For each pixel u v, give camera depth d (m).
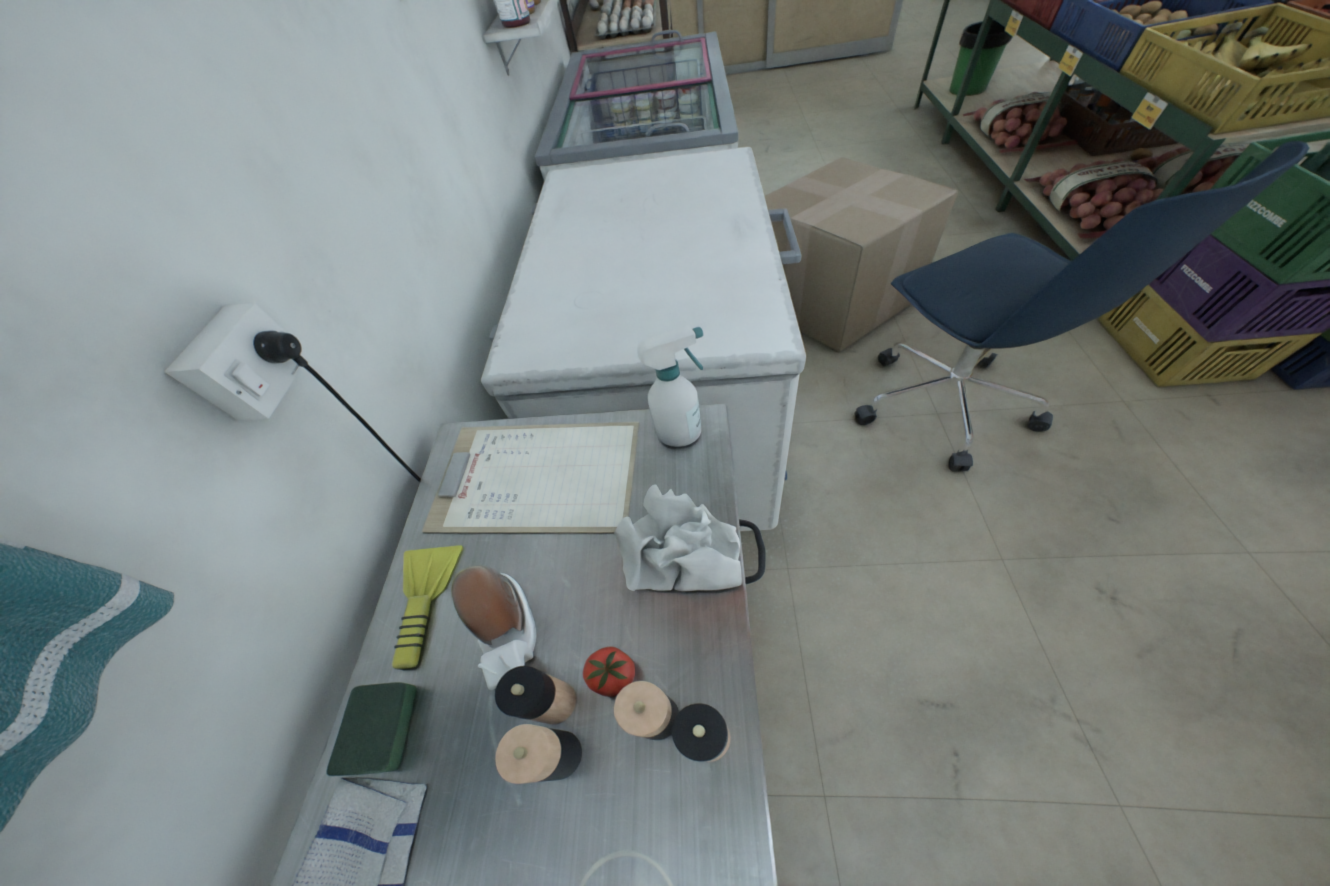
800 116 3.520
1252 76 1.420
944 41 4.045
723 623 0.626
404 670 0.635
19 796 0.330
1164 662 1.255
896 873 1.073
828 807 1.150
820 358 2.037
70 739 0.348
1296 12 1.632
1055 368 1.865
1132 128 2.346
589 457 0.807
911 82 3.645
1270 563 1.371
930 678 1.286
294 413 0.636
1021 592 1.390
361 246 0.788
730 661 0.597
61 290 0.425
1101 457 1.617
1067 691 1.237
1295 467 1.528
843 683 1.302
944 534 1.519
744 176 1.320
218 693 0.519
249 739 0.549
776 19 3.892
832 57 4.092
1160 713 1.194
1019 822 1.102
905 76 3.725
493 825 0.525
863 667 1.320
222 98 0.583
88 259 0.445
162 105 0.520
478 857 0.511
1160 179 2.124
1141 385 1.773
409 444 0.872
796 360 0.895
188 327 0.518
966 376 1.644
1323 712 1.171
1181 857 1.051
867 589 1.445
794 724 1.258
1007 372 1.880
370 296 0.800
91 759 0.423
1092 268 1.006
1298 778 1.108
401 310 0.879
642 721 0.466
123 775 0.443
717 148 1.516
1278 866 1.034
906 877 1.068
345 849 0.521
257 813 0.554
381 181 0.853
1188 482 1.534
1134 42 1.762
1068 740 1.179
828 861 1.095
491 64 1.383
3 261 0.396
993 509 1.550
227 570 0.536
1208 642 1.272
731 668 0.592
